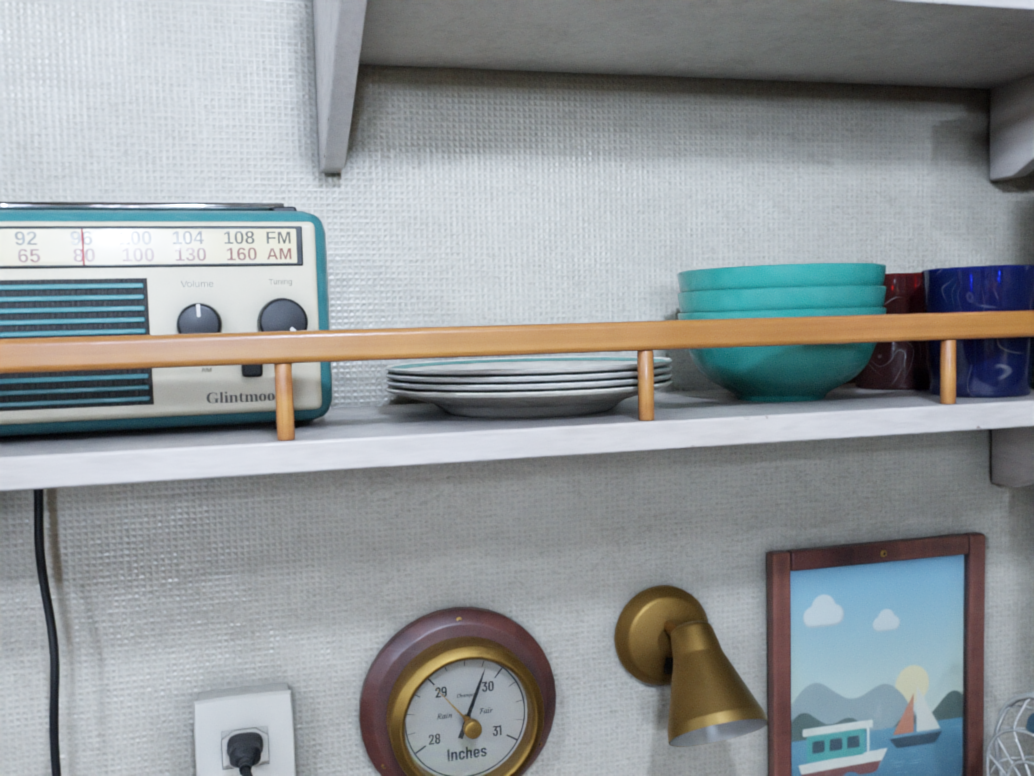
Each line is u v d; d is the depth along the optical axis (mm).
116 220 588
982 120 923
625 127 836
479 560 828
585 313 838
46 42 720
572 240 830
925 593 933
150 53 738
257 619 785
